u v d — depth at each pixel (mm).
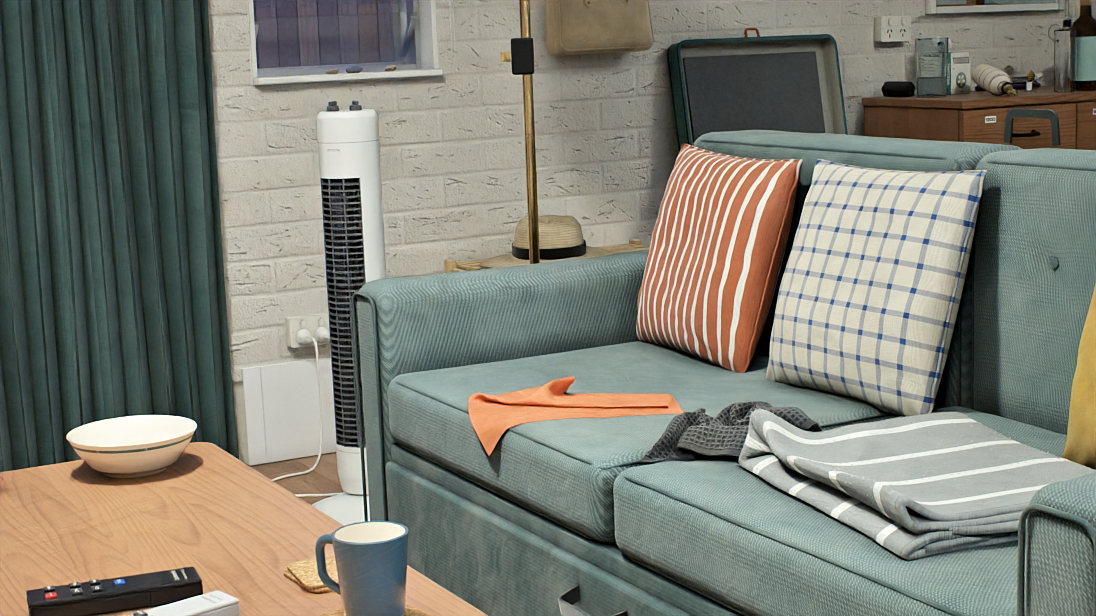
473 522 2785
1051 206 2480
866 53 4954
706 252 3023
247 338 4135
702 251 3040
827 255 2742
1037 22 5267
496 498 2733
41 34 3719
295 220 4157
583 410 2710
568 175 4516
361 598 1743
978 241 2632
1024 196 2528
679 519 2216
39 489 2364
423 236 4331
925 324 2564
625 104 4573
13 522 2203
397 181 4278
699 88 4629
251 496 2288
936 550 1916
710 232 3025
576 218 4544
